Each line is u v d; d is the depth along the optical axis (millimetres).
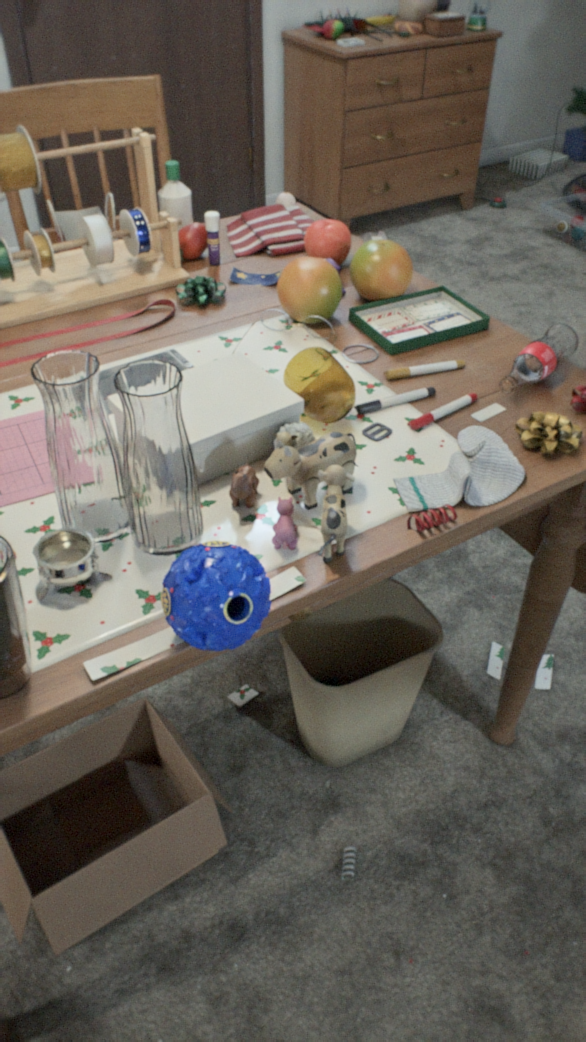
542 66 4066
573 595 1895
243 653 1753
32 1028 1210
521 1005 1241
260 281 1410
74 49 2897
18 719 726
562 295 3086
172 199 1463
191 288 1341
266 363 1200
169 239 1388
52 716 741
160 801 1484
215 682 1694
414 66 3157
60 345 1234
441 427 1080
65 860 1399
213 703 1654
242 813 1473
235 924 1326
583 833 1452
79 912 1208
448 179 3570
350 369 1190
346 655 1587
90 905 1216
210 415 973
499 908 1351
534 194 3910
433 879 1386
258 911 1342
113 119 1822
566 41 4057
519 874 1395
